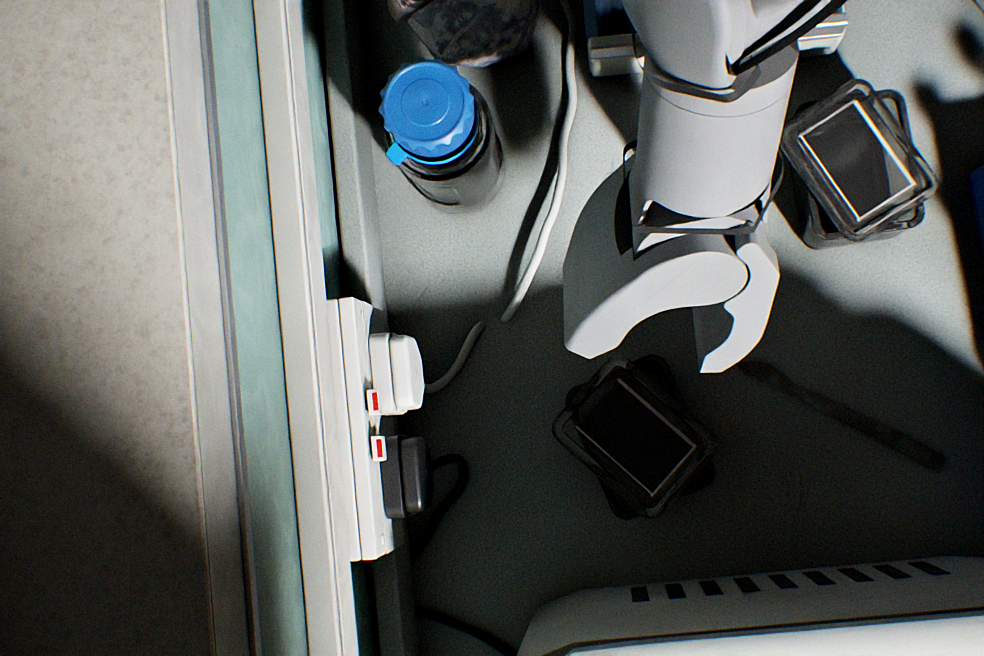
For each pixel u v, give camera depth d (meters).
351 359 0.653
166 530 0.475
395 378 0.682
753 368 0.803
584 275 0.615
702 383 0.808
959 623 0.558
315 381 0.613
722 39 0.444
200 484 0.476
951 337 0.794
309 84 0.752
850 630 0.564
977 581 0.648
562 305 0.823
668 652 0.571
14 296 0.490
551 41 0.840
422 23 0.781
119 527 0.477
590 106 0.833
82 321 0.487
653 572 0.800
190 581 0.472
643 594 0.726
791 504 0.795
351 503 0.646
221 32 0.573
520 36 0.793
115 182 0.491
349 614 0.621
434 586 0.814
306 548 0.605
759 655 0.563
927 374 0.794
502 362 0.823
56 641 0.475
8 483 0.483
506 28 0.775
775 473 0.798
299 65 0.648
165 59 0.493
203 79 0.539
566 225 0.827
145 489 0.477
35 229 0.492
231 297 0.534
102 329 0.485
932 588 0.640
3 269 0.492
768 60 0.490
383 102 0.668
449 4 0.774
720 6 0.436
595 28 0.721
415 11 0.782
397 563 0.764
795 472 0.797
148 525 0.476
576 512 0.809
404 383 0.681
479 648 0.807
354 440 0.649
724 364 0.640
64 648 0.475
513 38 0.789
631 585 0.775
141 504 0.477
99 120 0.494
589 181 0.829
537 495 0.813
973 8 0.813
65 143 0.494
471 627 0.800
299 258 0.619
